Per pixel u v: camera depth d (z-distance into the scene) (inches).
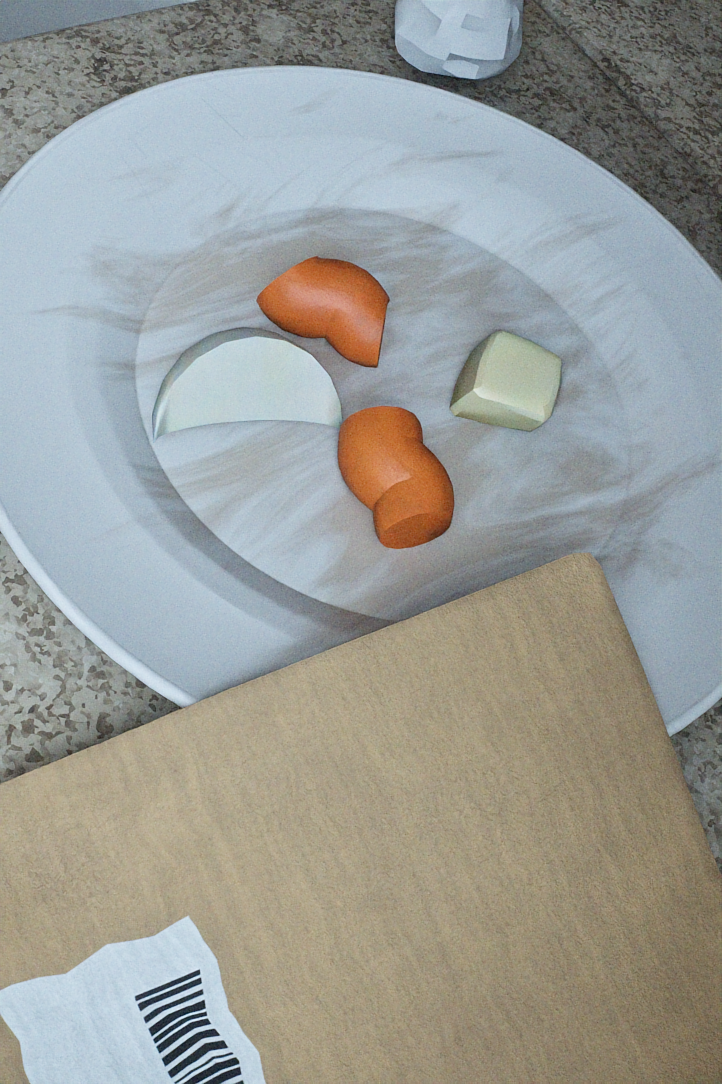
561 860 13.07
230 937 12.12
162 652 13.00
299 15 20.30
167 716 12.54
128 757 12.44
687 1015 13.08
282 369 15.20
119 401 14.95
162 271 16.31
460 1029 12.36
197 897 12.18
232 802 12.43
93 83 18.28
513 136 18.65
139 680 13.75
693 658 14.67
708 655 14.74
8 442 13.80
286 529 14.87
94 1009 11.63
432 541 15.31
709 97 22.12
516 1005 12.58
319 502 15.18
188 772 12.45
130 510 13.88
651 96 21.65
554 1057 12.50
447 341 17.02
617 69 21.81
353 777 12.65
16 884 11.98
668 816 13.57
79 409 14.38
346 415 15.95
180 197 16.62
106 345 15.21
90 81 18.29
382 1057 12.09
